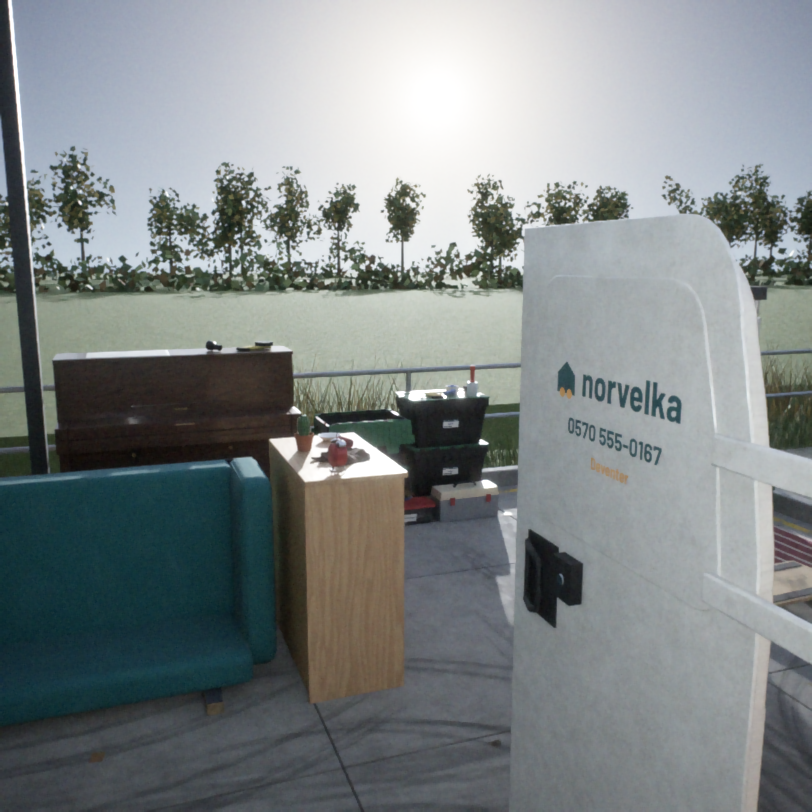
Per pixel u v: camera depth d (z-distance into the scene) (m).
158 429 4.687
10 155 4.698
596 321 1.672
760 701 1.390
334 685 3.235
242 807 2.600
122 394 4.820
